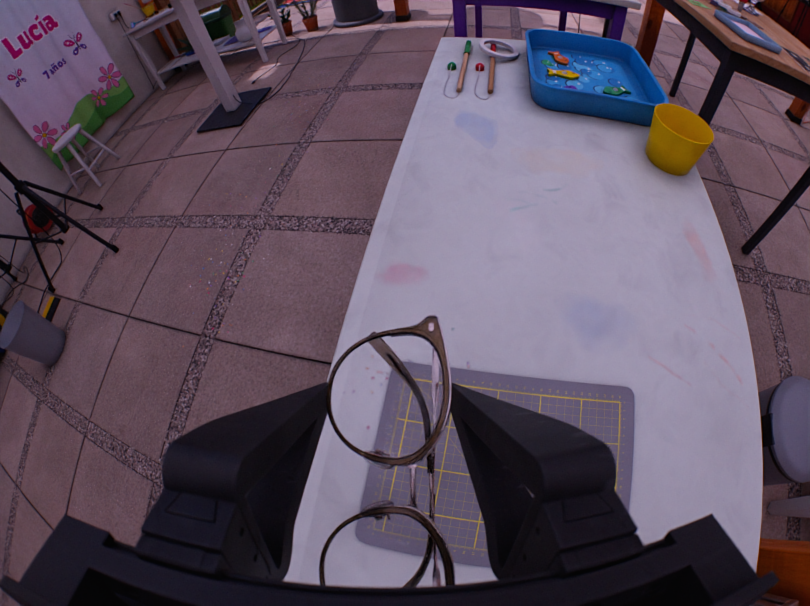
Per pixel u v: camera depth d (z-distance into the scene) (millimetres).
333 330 1109
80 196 1921
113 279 1390
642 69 642
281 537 83
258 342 1120
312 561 319
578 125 607
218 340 1154
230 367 1087
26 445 993
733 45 461
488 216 516
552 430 83
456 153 594
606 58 749
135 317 1251
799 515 484
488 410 104
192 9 1313
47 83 1498
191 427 996
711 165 1282
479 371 404
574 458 68
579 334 412
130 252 1460
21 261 1696
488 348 419
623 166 542
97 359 1175
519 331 425
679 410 344
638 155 553
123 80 2198
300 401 109
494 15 2325
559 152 571
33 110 1451
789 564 234
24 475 917
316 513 347
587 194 518
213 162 1696
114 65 2046
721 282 412
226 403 1026
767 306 923
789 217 1088
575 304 431
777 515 593
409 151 611
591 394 371
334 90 1877
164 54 2627
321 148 1584
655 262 444
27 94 1346
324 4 3107
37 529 791
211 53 1575
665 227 471
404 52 2043
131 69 2313
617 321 412
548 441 77
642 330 401
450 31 2181
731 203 1162
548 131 603
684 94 1597
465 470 352
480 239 497
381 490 351
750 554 233
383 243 515
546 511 62
